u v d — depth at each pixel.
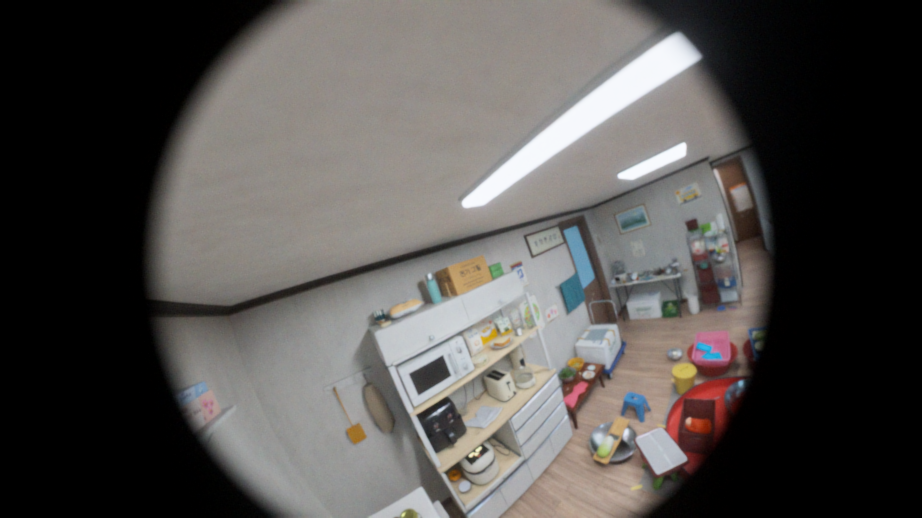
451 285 1.509
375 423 1.253
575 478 1.169
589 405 1.887
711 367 1.224
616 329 2.381
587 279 3.275
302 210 0.432
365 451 1.160
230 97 0.134
